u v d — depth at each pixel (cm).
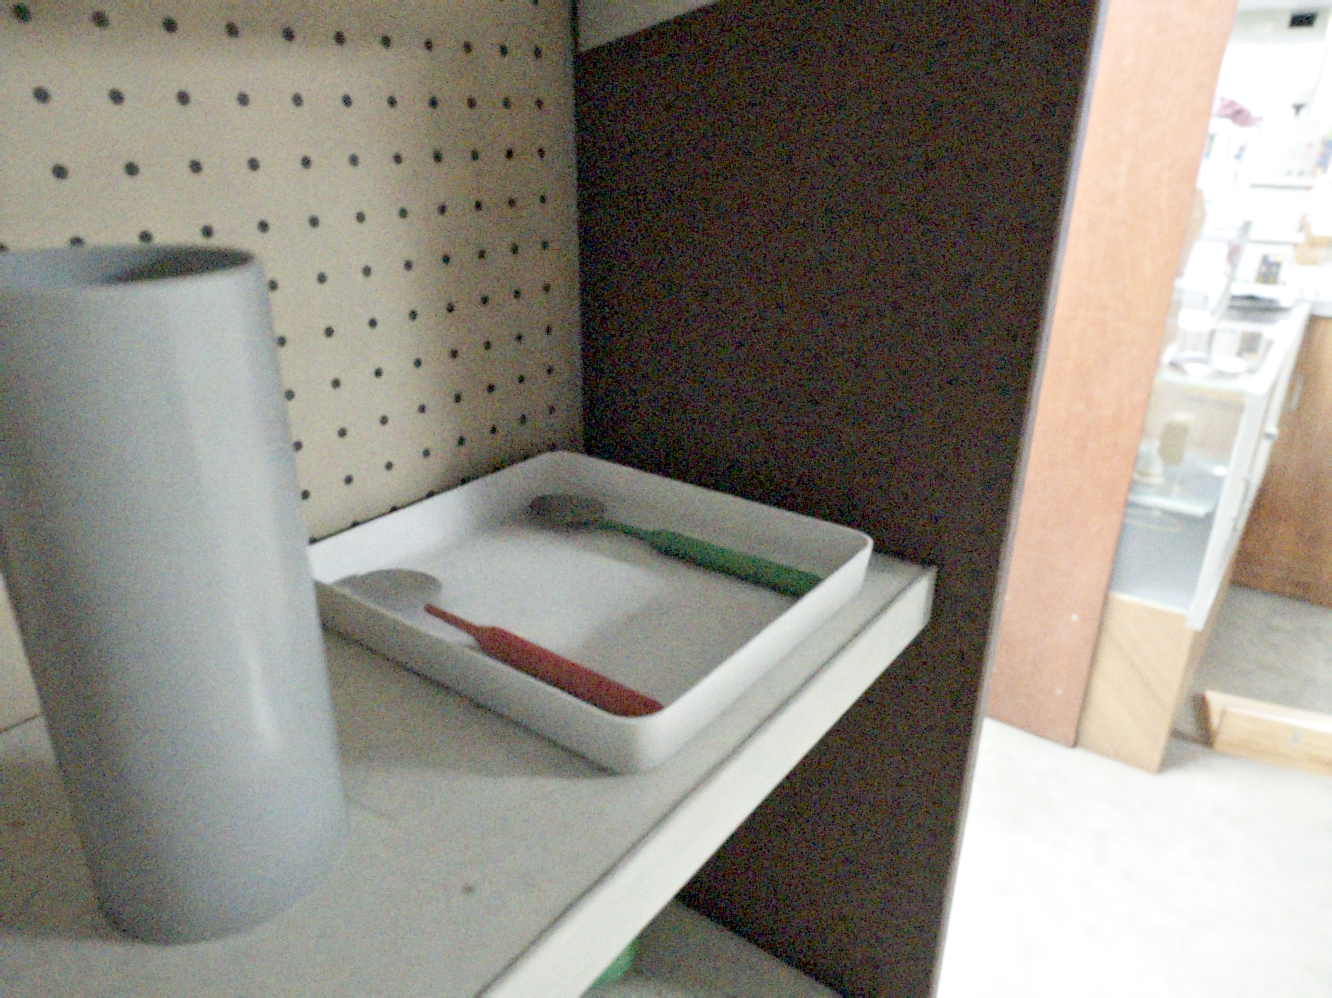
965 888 183.4
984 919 176.5
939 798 55.5
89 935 27.9
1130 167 178.7
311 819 28.8
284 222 41.6
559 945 28.1
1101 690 216.2
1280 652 264.7
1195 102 169.6
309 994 26.1
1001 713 231.2
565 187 55.3
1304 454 279.4
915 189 45.3
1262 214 245.6
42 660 24.3
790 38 46.6
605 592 47.0
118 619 23.3
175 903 26.9
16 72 32.5
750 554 51.1
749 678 38.7
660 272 55.7
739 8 47.7
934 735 54.4
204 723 25.1
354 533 47.4
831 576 43.0
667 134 52.5
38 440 21.4
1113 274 186.0
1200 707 239.9
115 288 20.8
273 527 25.4
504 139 50.7
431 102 46.3
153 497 22.6
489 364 53.7
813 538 49.2
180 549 23.3
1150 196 178.2
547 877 30.0
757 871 66.9
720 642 42.7
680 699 34.0
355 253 44.9
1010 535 48.3
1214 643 268.8
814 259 49.5
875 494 51.7
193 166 37.9
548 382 58.2
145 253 26.9
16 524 22.5
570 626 43.9
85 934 27.9
